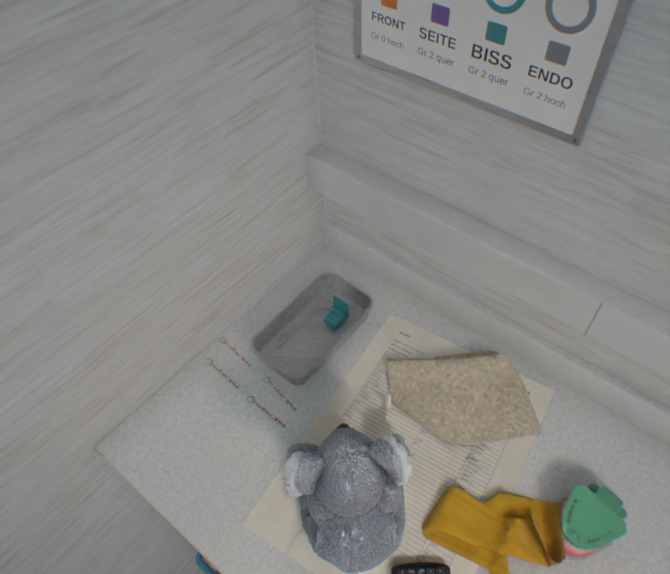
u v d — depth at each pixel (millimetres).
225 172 779
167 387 903
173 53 620
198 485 802
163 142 669
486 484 795
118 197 656
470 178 767
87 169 605
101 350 757
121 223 678
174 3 591
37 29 497
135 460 827
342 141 890
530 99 627
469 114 701
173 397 891
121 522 1010
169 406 881
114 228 673
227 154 765
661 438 828
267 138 815
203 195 767
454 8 616
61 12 506
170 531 1182
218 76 686
